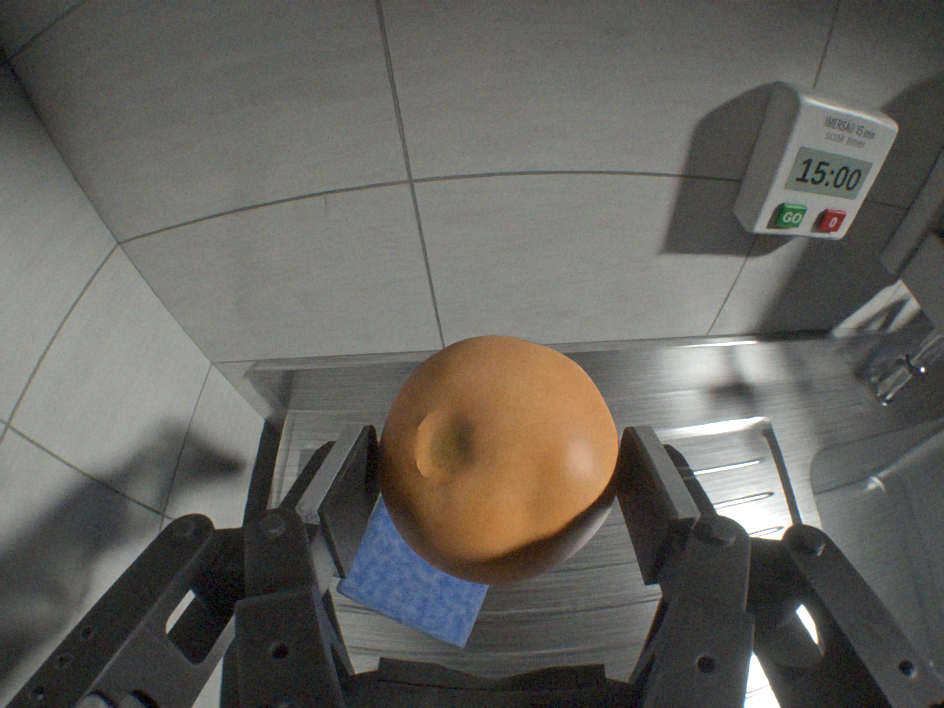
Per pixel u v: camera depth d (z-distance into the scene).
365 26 0.181
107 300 0.281
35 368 0.200
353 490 0.089
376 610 0.352
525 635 0.335
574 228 0.303
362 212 0.291
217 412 0.453
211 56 0.181
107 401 0.277
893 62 0.142
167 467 0.348
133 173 0.238
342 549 0.080
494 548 0.080
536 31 0.185
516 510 0.080
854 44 0.145
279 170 0.256
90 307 0.260
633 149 0.244
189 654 0.053
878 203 0.241
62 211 0.220
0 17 0.107
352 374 0.441
